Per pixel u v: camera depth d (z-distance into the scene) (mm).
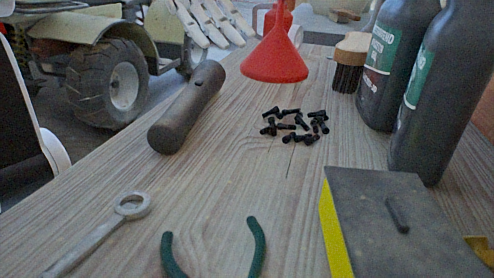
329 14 1266
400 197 240
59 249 241
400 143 330
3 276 223
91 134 2133
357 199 234
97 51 1854
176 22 2786
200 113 434
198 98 424
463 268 188
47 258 234
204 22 385
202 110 475
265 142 401
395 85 409
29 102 708
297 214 288
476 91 280
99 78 1851
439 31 282
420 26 372
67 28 1812
